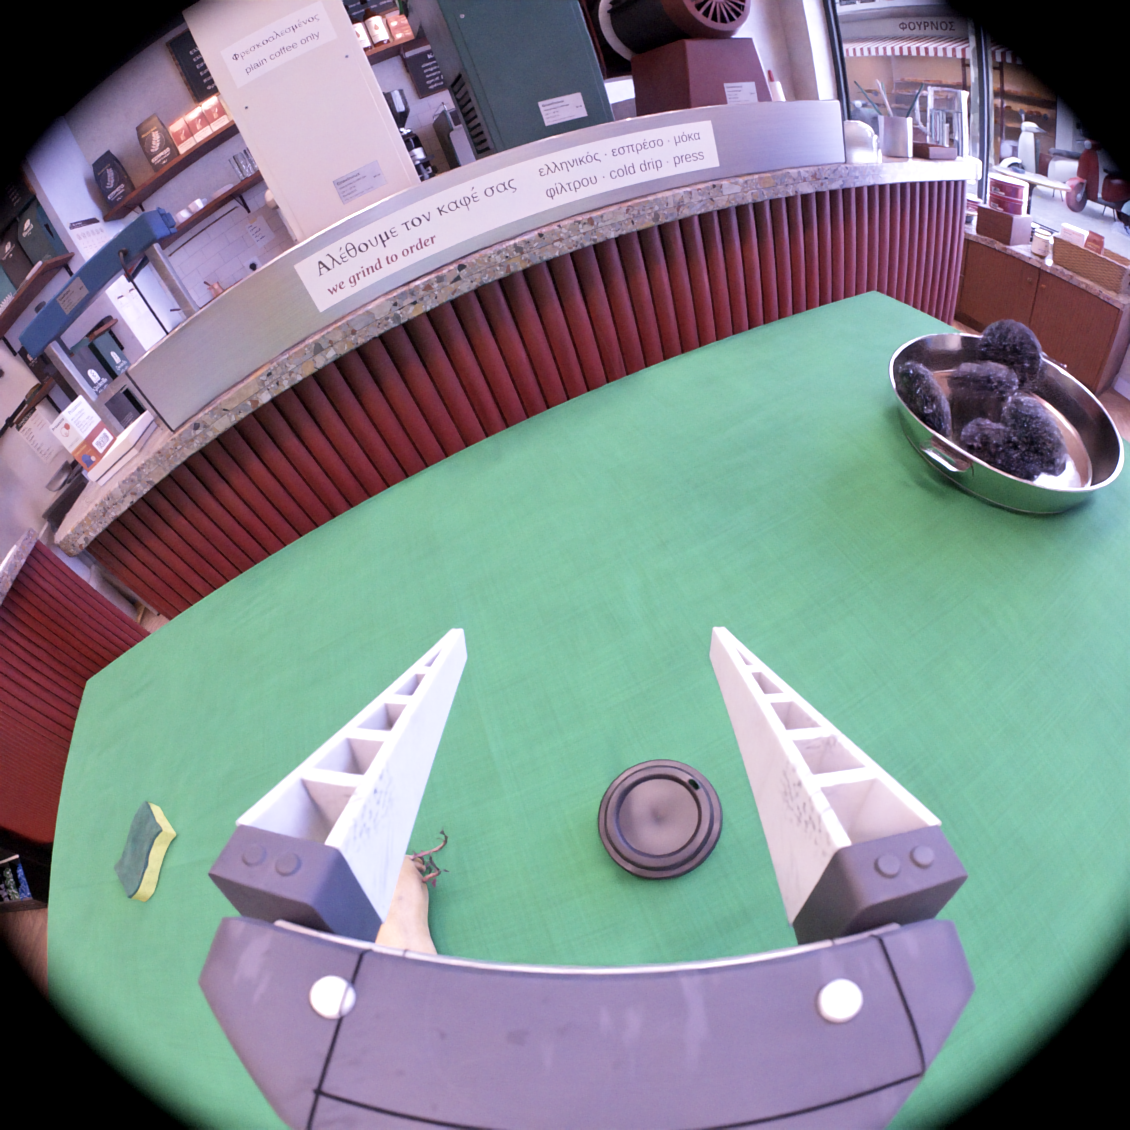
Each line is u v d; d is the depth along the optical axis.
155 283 1.590
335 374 0.601
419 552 0.538
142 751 0.470
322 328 0.542
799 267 0.707
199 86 1.046
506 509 0.540
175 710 0.499
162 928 0.302
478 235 0.530
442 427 0.721
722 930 0.237
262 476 0.653
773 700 0.107
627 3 0.457
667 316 0.712
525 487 0.555
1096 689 0.222
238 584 0.625
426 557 0.529
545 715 0.371
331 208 0.508
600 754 0.339
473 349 0.658
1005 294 1.325
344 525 0.623
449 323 0.611
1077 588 0.274
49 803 0.965
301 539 0.639
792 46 1.593
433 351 0.632
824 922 0.059
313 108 0.395
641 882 0.272
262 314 0.493
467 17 0.364
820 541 0.396
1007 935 0.161
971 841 0.212
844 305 0.649
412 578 0.514
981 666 0.279
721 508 0.453
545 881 0.288
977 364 0.397
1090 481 0.315
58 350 0.529
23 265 0.845
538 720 0.370
